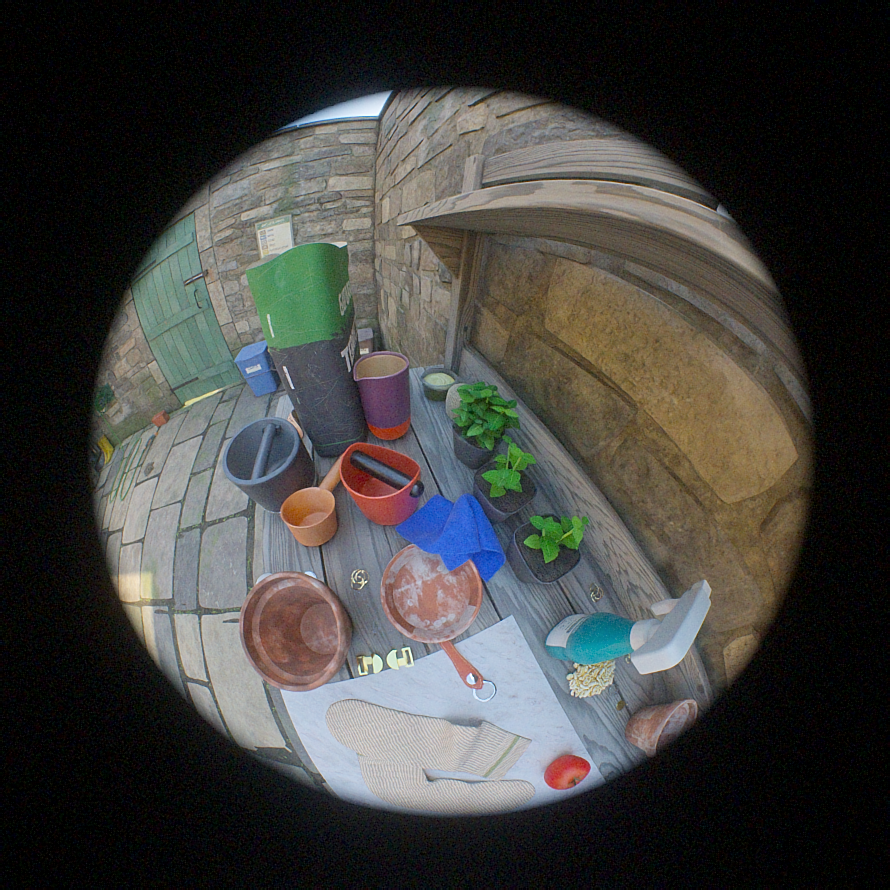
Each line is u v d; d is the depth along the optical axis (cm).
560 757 11.2
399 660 21.9
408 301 105.5
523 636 25.1
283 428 32.9
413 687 19.8
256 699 44.6
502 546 34.0
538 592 29.4
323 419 33.8
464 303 49.6
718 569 15.2
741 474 13.1
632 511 29.5
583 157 11.1
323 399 31.0
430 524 35.0
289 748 31.2
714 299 9.3
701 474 18.1
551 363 37.3
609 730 13.4
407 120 37.0
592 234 12.3
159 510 87.3
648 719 10.8
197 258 78.9
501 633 25.3
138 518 74.3
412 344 119.6
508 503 30.8
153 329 85.6
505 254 37.8
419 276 85.2
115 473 81.9
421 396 57.0
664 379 20.4
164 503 92.3
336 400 31.9
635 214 5.2
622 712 15.2
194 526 91.6
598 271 23.3
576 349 32.1
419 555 31.3
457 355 61.0
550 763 11.2
